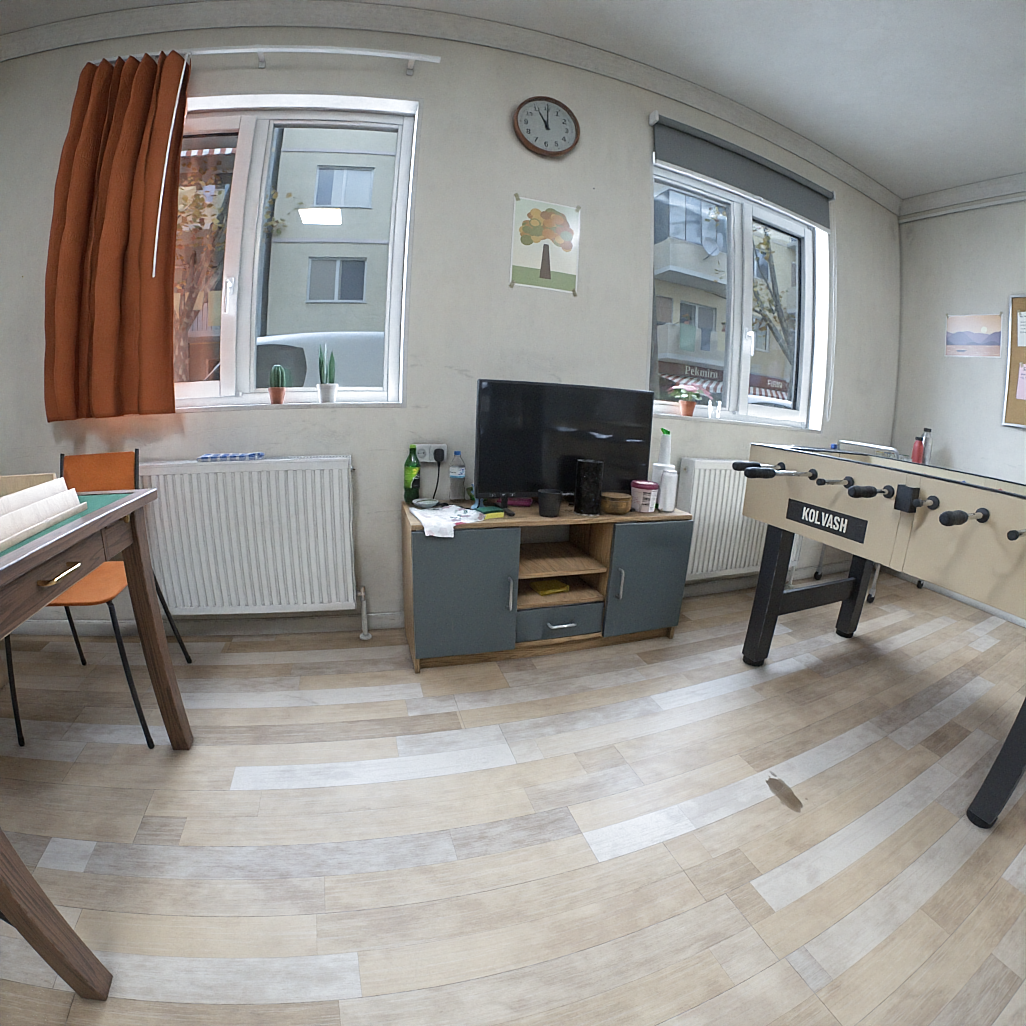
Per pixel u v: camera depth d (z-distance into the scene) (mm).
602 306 1938
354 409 1758
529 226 1766
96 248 1199
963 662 1570
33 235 1179
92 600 1013
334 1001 540
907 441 2622
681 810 1028
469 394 1872
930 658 1643
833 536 1350
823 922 652
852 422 2571
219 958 569
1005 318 1825
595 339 1965
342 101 1455
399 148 1645
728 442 2295
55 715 1091
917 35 943
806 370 2482
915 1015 402
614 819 1014
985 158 1475
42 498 679
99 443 1477
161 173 1203
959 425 2233
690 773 1161
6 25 744
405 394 1801
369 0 1234
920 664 1605
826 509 1376
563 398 1733
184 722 1108
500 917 749
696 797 1069
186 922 620
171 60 1061
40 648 1424
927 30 895
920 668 1574
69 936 408
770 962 595
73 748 986
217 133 1410
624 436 1847
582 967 638
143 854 742
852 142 1829
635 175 1827
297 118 1483
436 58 1373
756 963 599
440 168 1608
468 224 1700
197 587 1605
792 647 1851
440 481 1923
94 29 965
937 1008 396
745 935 664
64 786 847
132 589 975
